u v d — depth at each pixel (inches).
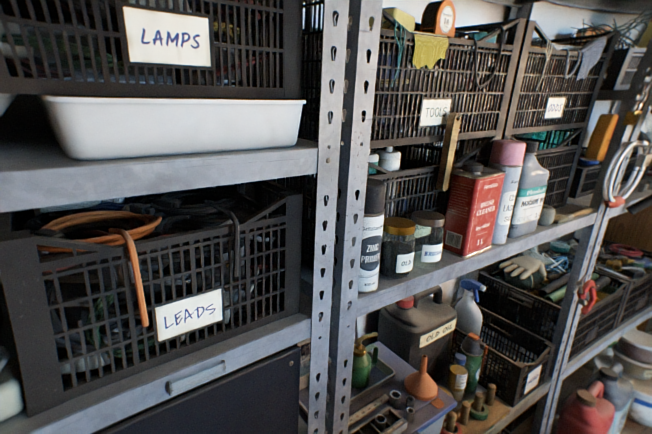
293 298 23.31
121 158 15.68
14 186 13.26
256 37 17.96
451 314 50.53
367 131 21.63
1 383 16.27
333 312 25.28
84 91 14.68
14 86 13.59
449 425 43.69
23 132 21.09
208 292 19.83
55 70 16.53
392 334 48.97
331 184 21.20
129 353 19.28
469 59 30.12
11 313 15.09
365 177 22.58
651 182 56.79
